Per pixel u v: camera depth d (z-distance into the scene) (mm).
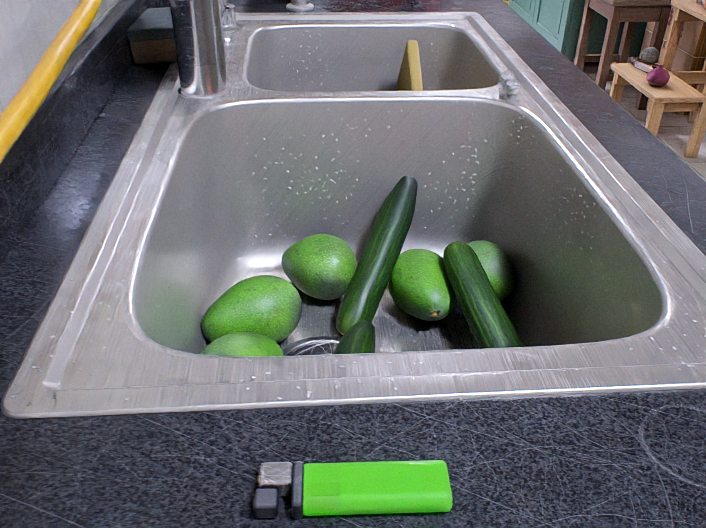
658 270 453
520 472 307
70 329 385
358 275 707
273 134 733
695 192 541
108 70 696
